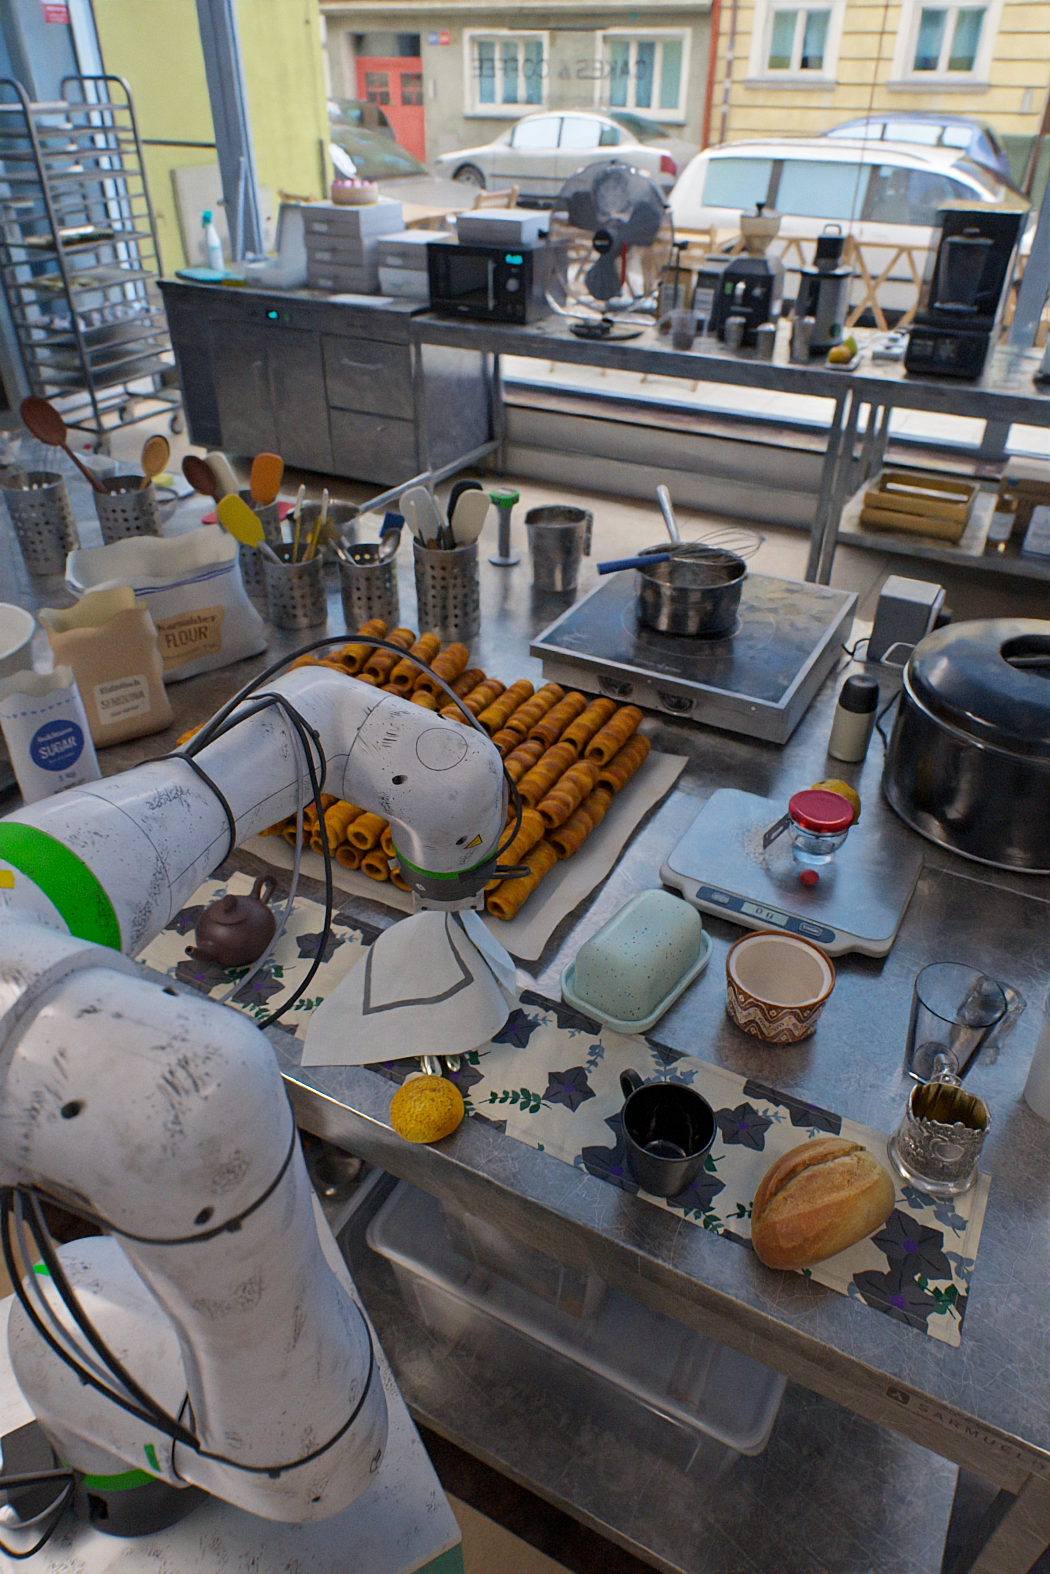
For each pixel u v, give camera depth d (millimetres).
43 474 2168
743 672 1630
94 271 5409
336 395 4607
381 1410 753
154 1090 470
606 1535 1352
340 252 4432
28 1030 496
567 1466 1391
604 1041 1154
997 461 4290
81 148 5142
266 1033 1163
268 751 807
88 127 5065
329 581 2147
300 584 1921
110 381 5340
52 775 1454
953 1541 1492
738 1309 921
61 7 5152
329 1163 1754
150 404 6218
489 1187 1022
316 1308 625
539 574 2097
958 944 1281
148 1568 857
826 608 1817
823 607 1820
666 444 4741
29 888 594
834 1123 1066
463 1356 1507
